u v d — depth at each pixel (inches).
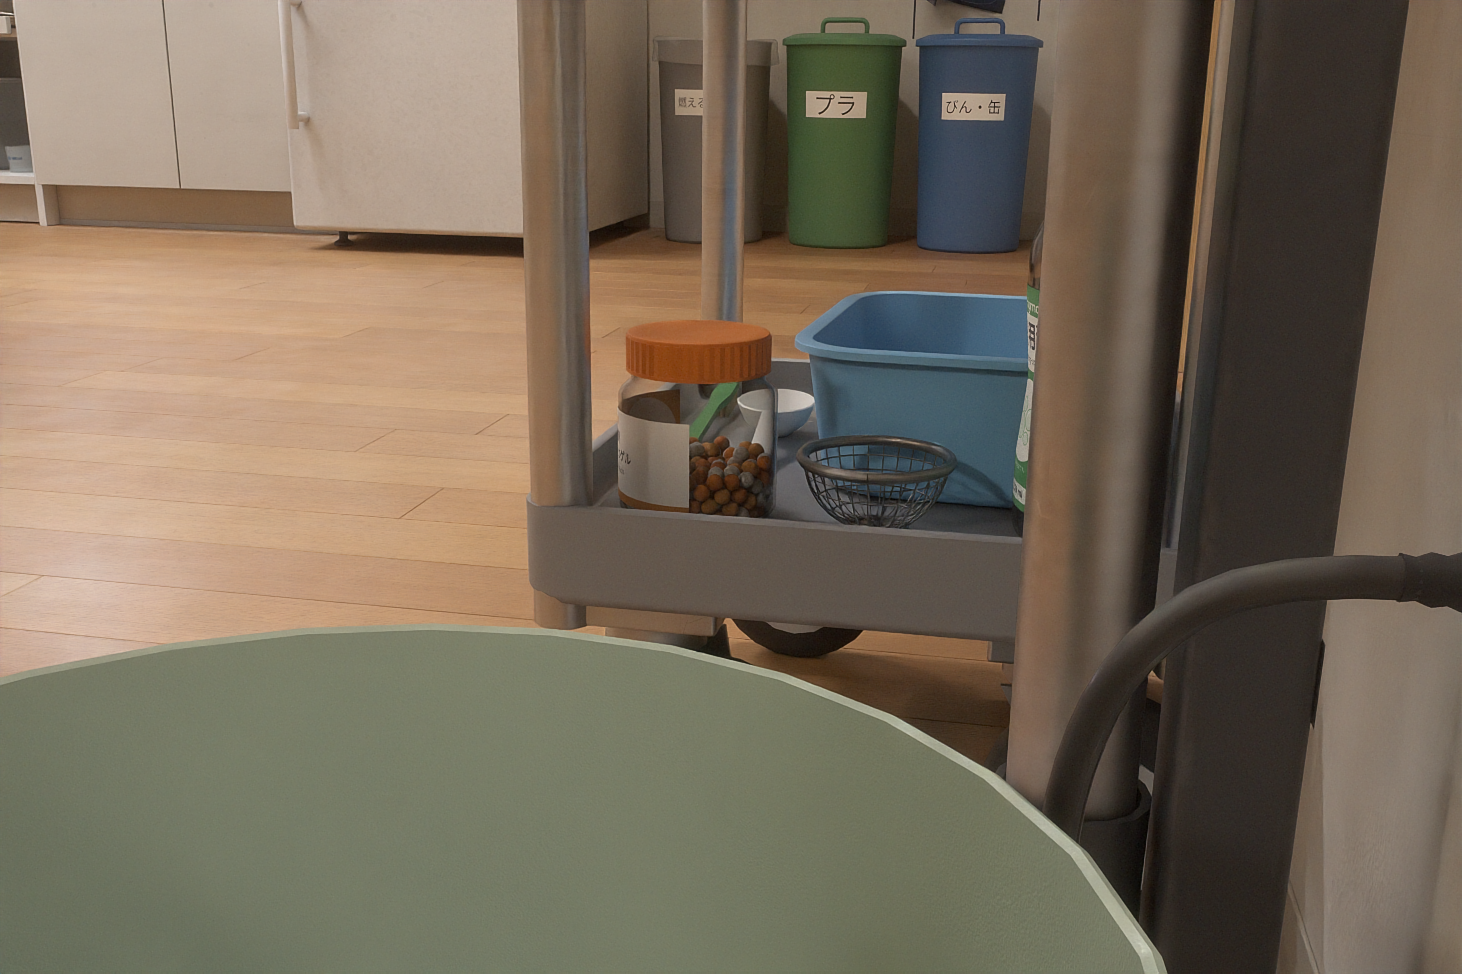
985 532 23.52
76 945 8.42
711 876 8.59
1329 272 11.80
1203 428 12.86
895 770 7.53
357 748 8.84
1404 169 16.56
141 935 8.62
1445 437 14.25
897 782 7.52
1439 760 13.72
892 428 24.60
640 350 22.71
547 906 9.10
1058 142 12.52
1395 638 15.56
